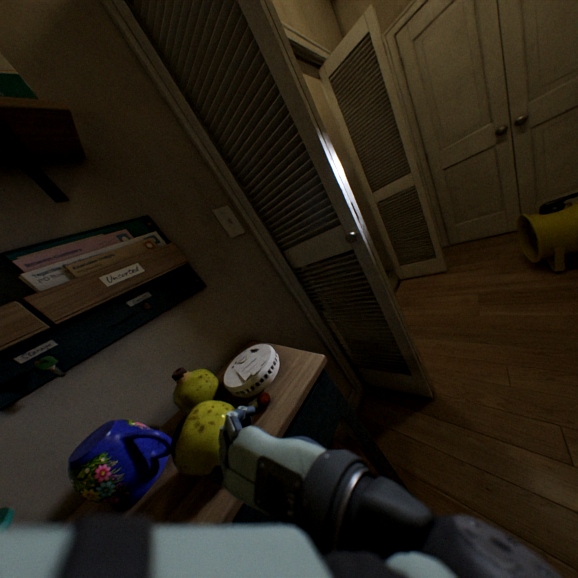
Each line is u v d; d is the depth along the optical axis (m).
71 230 0.378
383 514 0.090
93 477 0.252
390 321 0.691
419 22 1.290
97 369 0.377
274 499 0.126
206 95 0.557
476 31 1.199
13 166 0.340
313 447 0.141
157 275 0.422
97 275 0.358
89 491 0.251
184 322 0.492
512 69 1.201
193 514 0.226
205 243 0.556
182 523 0.223
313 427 0.319
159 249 0.431
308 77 1.513
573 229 0.955
